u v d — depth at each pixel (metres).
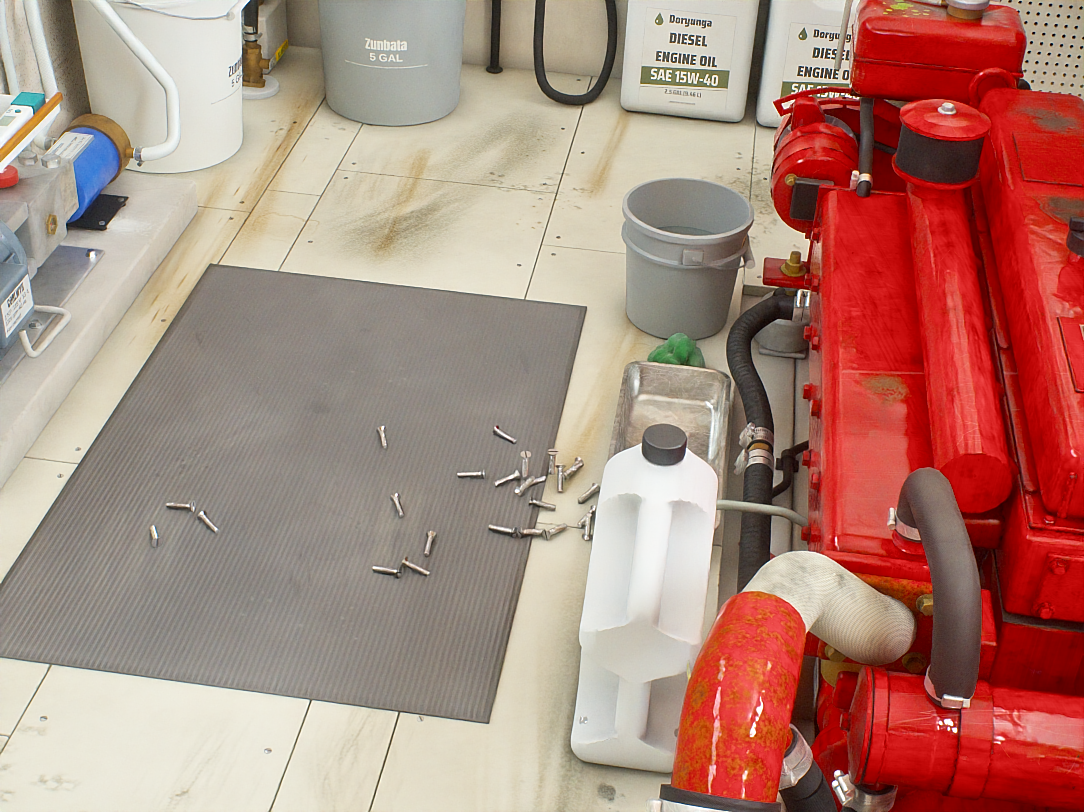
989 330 1.763
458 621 1.856
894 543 1.512
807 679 1.895
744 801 1.254
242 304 2.422
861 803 1.471
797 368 2.392
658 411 2.239
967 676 1.370
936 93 2.186
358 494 2.047
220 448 2.115
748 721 1.272
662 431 1.643
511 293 2.493
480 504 2.041
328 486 2.058
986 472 1.500
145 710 1.720
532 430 2.182
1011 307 1.736
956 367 1.616
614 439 2.090
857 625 1.437
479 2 3.177
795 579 1.403
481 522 2.010
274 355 2.309
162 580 1.891
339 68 2.947
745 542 1.883
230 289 2.457
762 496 1.952
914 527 1.487
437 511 2.025
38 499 2.013
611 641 1.572
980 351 1.648
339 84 2.969
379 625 1.844
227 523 1.986
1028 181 1.883
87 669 1.767
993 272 1.857
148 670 1.766
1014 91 2.109
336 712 1.730
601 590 1.617
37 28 2.530
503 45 3.221
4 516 1.982
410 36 2.877
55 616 1.831
